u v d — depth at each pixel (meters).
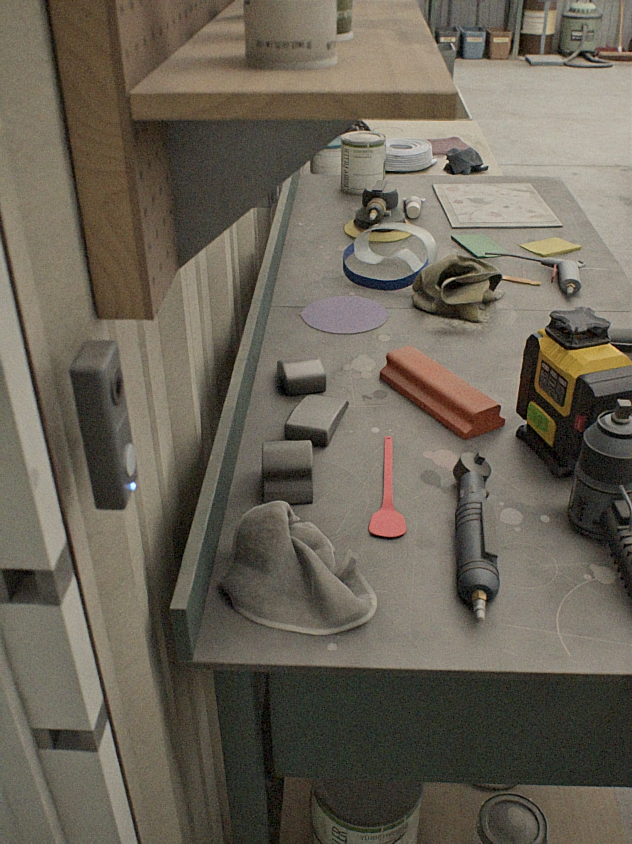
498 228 1.790
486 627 0.834
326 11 0.561
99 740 0.642
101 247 0.576
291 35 0.558
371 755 0.987
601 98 7.031
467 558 0.866
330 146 2.186
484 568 0.848
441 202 1.920
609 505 0.910
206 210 0.657
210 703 1.258
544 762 0.979
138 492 0.824
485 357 1.306
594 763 0.976
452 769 0.995
